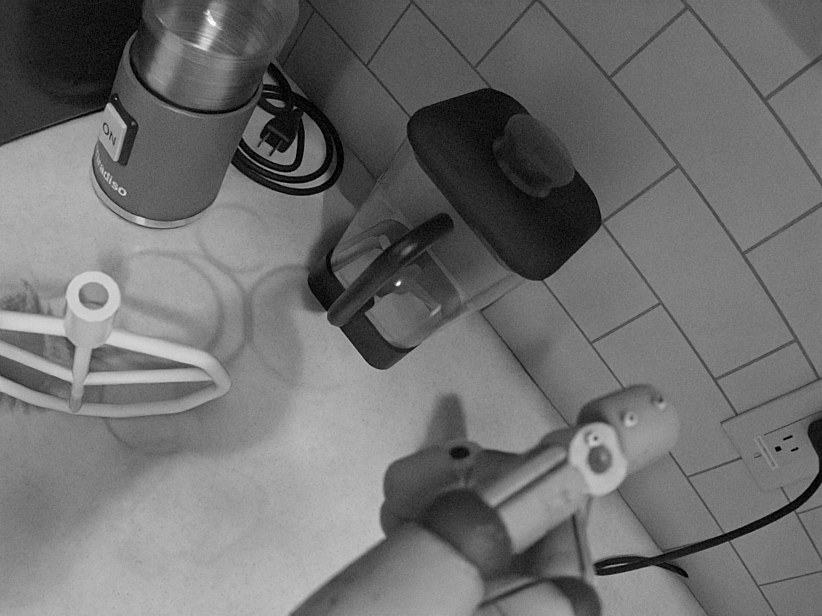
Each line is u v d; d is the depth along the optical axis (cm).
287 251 45.9
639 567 41.2
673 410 11.6
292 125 49.7
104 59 35.9
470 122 34.4
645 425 11.2
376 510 40.2
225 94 31.3
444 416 47.0
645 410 11.4
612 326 46.5
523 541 10.2
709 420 44.5
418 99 47.7
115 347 35.4
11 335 31.9
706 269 39.4
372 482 41.1
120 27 34.3
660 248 41.0
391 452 43.0
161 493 33.2
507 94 38.7
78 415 32.4
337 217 50.2
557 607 9.3
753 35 30.2
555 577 10.2
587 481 10.8
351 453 41.2
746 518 45.9
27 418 30.6
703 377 43.3
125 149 33.2
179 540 32.5
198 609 31.2
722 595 51.1
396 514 14.4
